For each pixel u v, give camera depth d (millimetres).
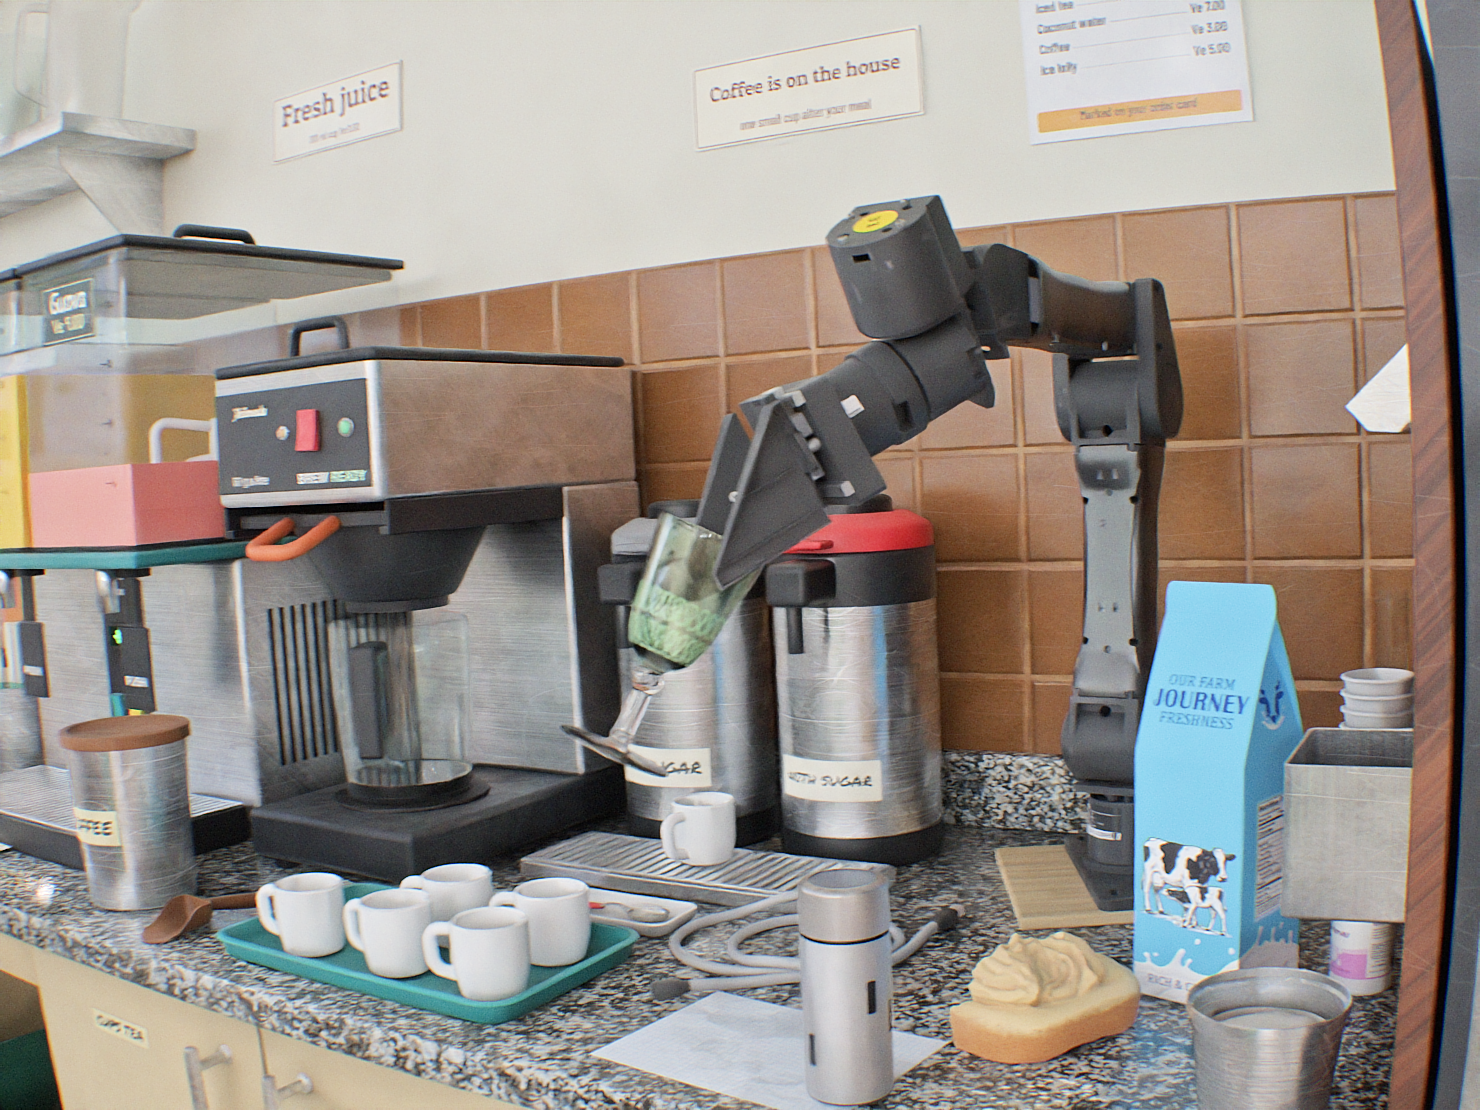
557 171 1552
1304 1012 680
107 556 1268
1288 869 710
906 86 1333
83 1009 1140
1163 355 1055
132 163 1859
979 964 825
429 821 1204
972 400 871
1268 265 1171
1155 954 870
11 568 1369
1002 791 1312
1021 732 1324
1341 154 1135
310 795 1314
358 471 1142
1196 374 1213
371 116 1687
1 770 1588
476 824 1229
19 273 1327
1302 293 1158
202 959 1012
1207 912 838
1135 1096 731
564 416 1345
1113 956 954
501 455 1265
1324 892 701
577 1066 820
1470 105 521
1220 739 831
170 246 1279
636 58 1488
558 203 1554
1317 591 1174
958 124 1312
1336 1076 721
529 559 1374
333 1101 970
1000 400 1308
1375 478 1140
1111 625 1071
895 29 1332
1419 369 586
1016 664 1321
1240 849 818
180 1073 1070
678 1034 864
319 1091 977
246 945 995
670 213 1482
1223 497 1210
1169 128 1209
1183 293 1212
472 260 1623
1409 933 604
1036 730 1316
